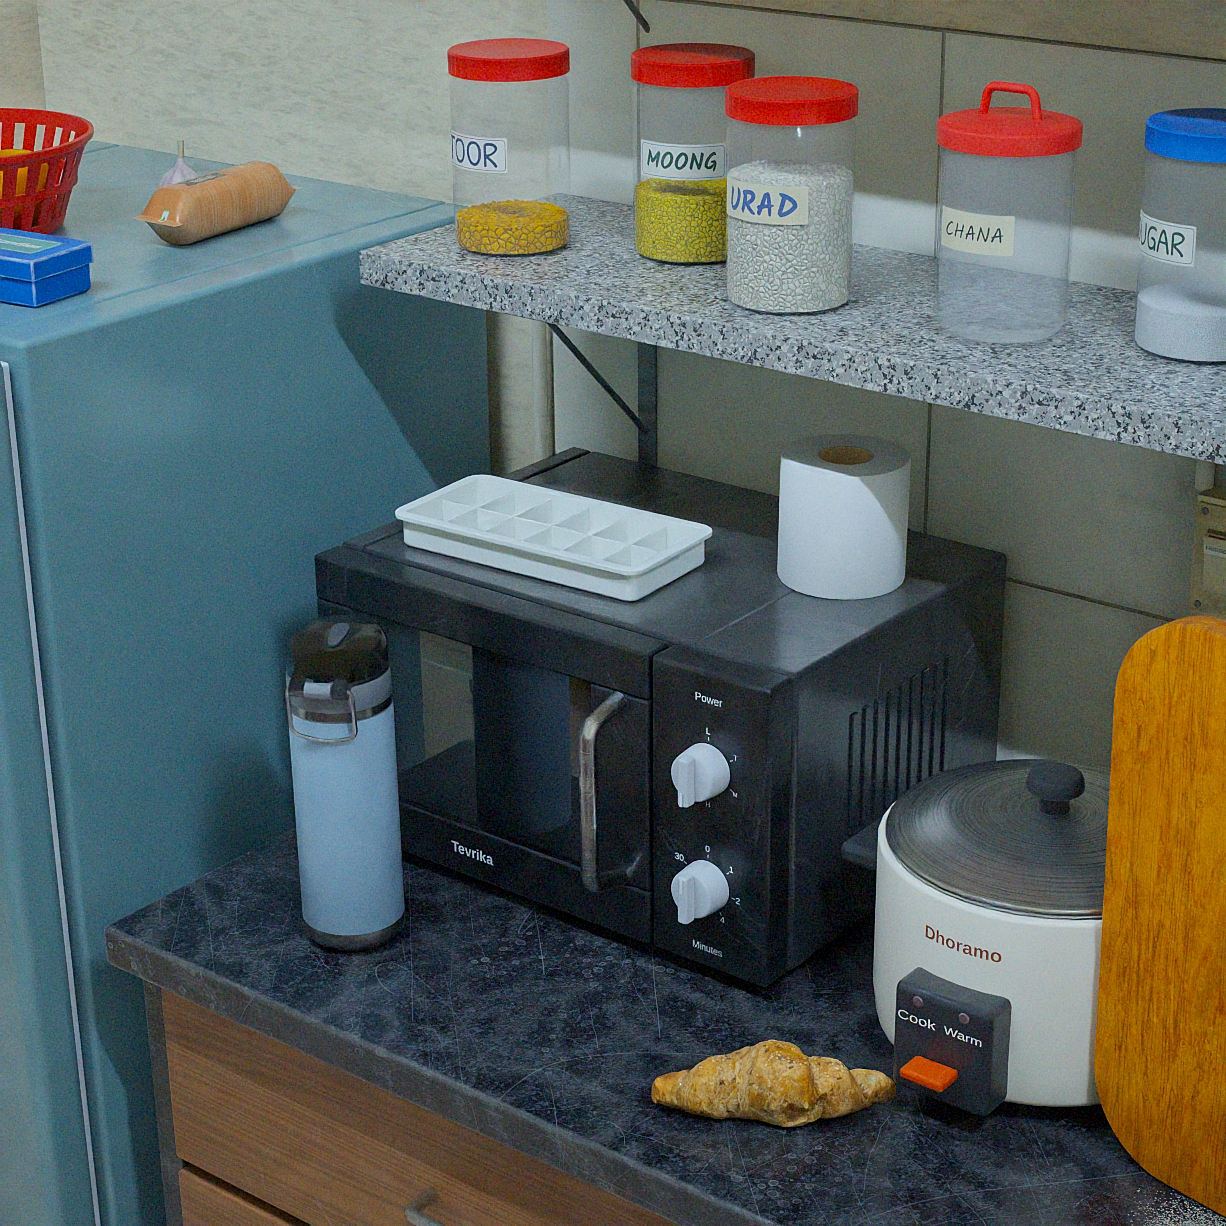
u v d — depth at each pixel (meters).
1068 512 2.016
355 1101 1.903
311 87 2.408
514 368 2.356
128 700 2.063
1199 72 1.830
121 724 2.063
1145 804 1.584
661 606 1.920
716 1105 1.723
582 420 2.310
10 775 1.980
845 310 1.873
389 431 2.243
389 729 1.903
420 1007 1.880
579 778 1.863
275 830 2.244
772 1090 1.715
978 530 2.075
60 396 1.931
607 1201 1.758
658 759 1.866
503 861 2.006
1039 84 1.914
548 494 2.071
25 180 2.171
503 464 2.403
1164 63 1.845
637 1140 1.717
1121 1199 1.647
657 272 1.980
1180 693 1.537
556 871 1.972
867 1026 1.848
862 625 1.883
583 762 1.852
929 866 1.711
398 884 1.954
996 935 1.670
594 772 1.856
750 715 1.796
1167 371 1.723
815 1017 1.861
